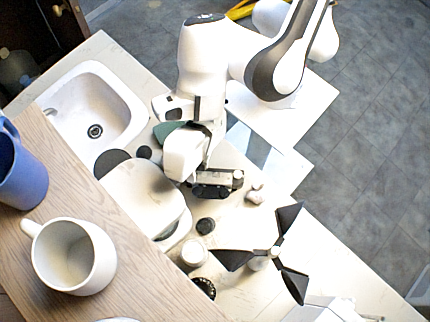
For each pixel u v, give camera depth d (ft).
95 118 3.930
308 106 3.839
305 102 3.859
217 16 1.747
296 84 1.782
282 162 6.407
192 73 1.820
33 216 1.345
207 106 1.914
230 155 3.317
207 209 3.102
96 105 3.990
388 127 6.813
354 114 6.912
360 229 5.941
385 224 5.975
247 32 1.913
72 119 3.905
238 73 1.866
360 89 7.174
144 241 1.326
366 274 2.860
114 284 1.250
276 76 1.691
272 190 3.185
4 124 1.297
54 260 1.171
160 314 1.209
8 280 1.220
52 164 1.445
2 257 1.259
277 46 1.675
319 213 6.066
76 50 3.819
